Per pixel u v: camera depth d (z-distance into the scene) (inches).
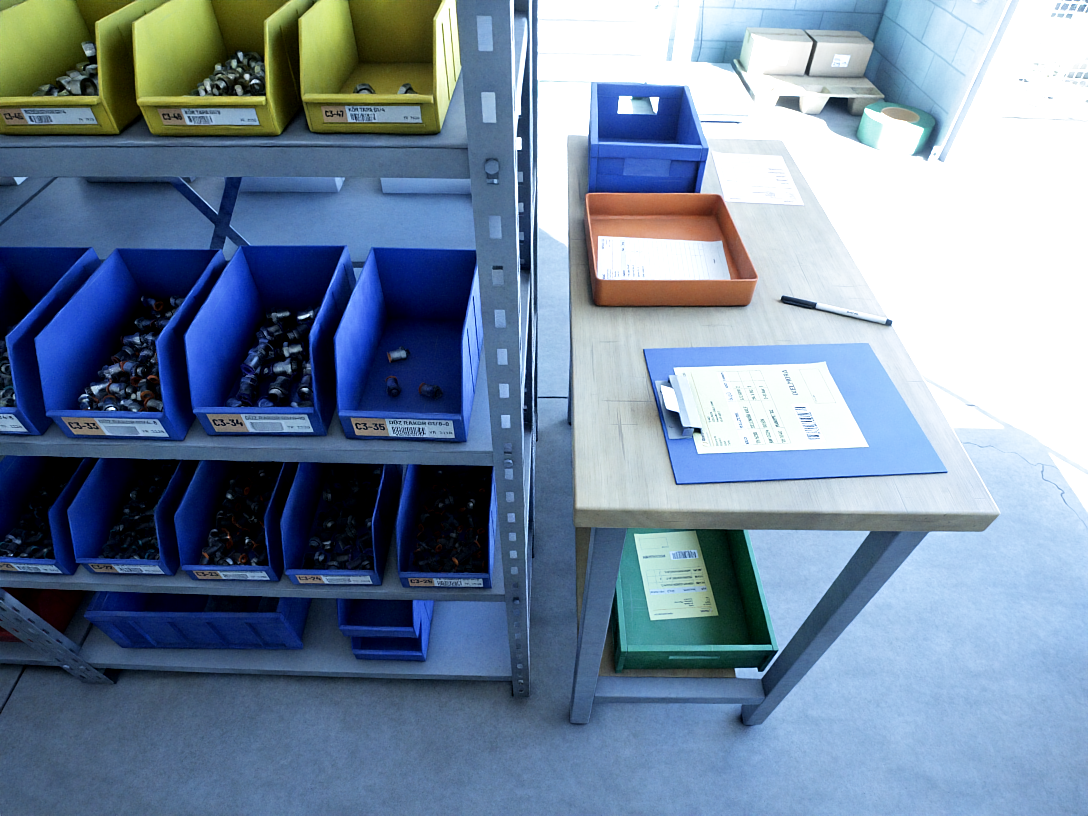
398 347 34.48
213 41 22.00
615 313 35.82
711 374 32.16
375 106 18.46
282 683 55.01
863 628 59.21
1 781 48.87
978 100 122.81
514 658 48.06
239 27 22.33
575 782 49.94
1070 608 60.64
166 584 40.49
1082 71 171.41
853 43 145.77
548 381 82.42
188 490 39.94
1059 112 145.34
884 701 54.49
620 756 51.32
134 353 32.15
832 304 36.73
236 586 40.50
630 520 27.09
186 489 42.12
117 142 18.81
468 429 30.25
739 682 48.04
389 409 31.20
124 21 18.92
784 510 26.54
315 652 52.35
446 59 19.47
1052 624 59.48
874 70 160.44
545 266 101.06
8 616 44.46
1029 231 111.66
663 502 26.74
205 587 40.49
